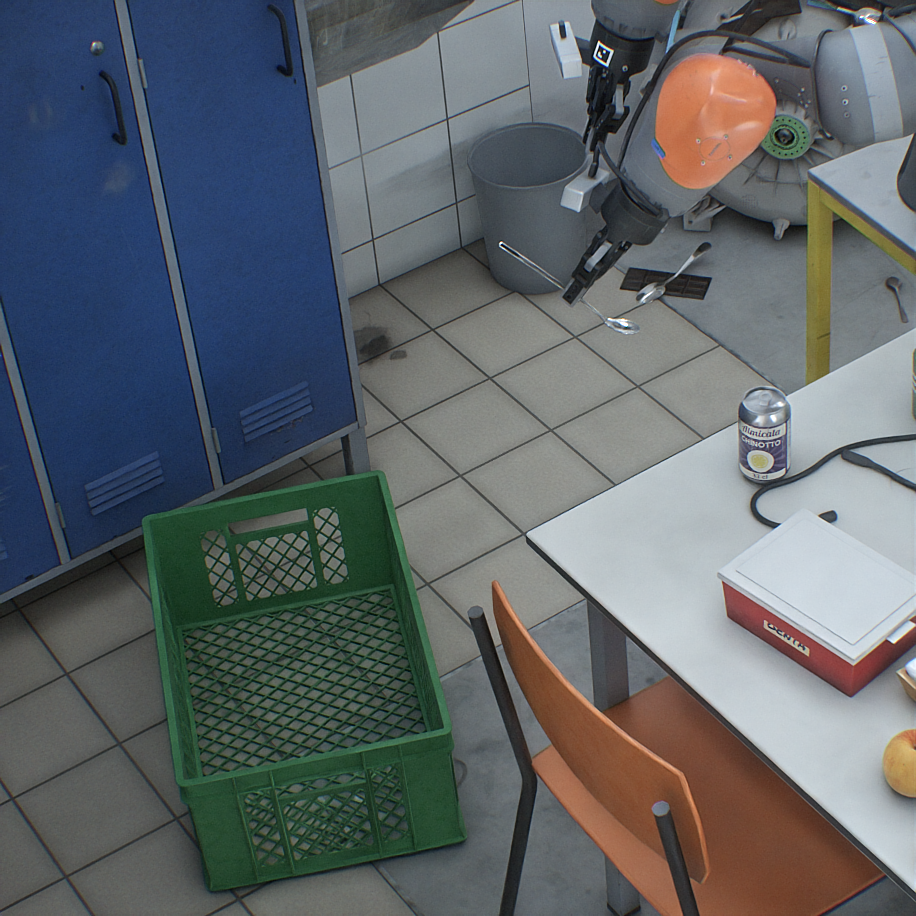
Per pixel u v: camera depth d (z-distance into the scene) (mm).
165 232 3381
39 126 3144
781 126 4173
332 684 3533
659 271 4328
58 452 3483
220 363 3585
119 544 3661
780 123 4168
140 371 3496
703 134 2391
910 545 2602
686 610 2551
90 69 3143
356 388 3792
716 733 2785
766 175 4280
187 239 3413
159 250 3392
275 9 3251
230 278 3504
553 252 4244
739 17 4037
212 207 3409
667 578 2595
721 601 2558
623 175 2466
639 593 2580
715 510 2680
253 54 3299
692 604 2558
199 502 3718
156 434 3584
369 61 3776
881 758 2348
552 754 2764
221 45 3256
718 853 2633
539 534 2674
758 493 2687
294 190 3486
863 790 2316
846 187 3222
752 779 2723
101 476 3562
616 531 2666
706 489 2711
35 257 3262
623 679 2810
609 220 2515
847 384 2846
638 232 2510
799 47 2431
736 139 2394
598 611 2719
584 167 4182
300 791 3361
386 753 3110
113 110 3205
